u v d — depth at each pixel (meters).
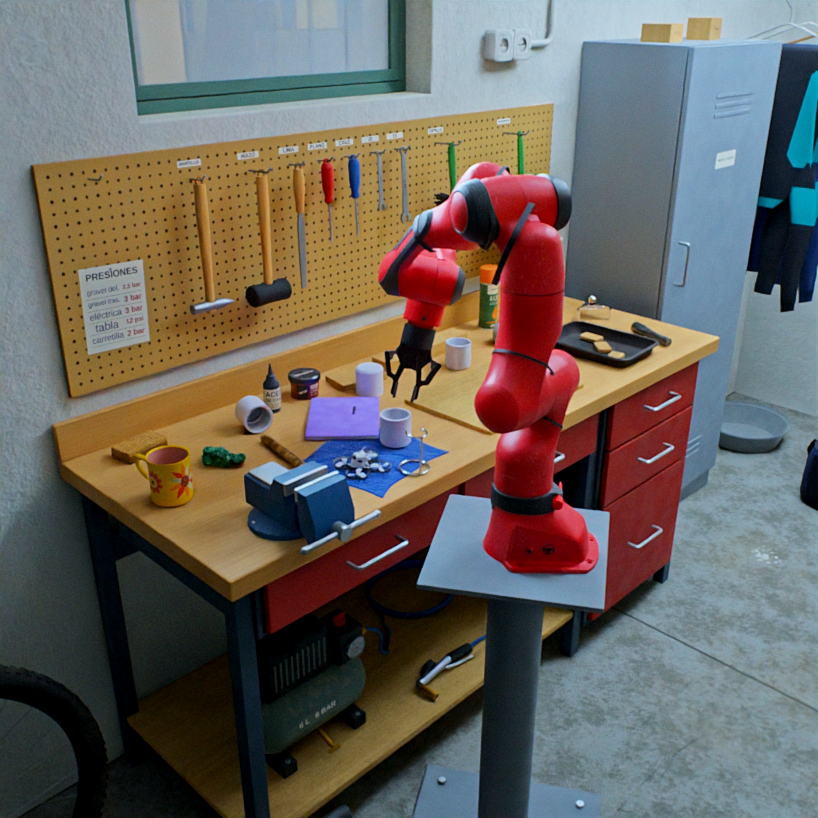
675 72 2.744
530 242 1.499
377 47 2.474
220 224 2.133
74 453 2.026
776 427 4.196
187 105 2.110
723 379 3.546
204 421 2.212
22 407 1.932
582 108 3.003
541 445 1.661
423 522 1.989
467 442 2.118
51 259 1.865
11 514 1.986
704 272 3.158
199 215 2.040
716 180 3.023
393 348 2.679
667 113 2.800
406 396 2.359
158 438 2.061
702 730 2.515
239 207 2.158
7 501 1.970
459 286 1.928
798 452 4.058
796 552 3.326
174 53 2.058
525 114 2.812
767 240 3.594
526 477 1.662
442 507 2.024
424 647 2.567
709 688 2.668
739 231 3.262
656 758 2.421
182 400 2.194
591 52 2.920
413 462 2.023
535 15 2.736
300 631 2.111
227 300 2.158
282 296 2.239
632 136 2.906
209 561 1.667
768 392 4.544
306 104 2.266
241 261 2.207
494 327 2.684
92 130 1.864
